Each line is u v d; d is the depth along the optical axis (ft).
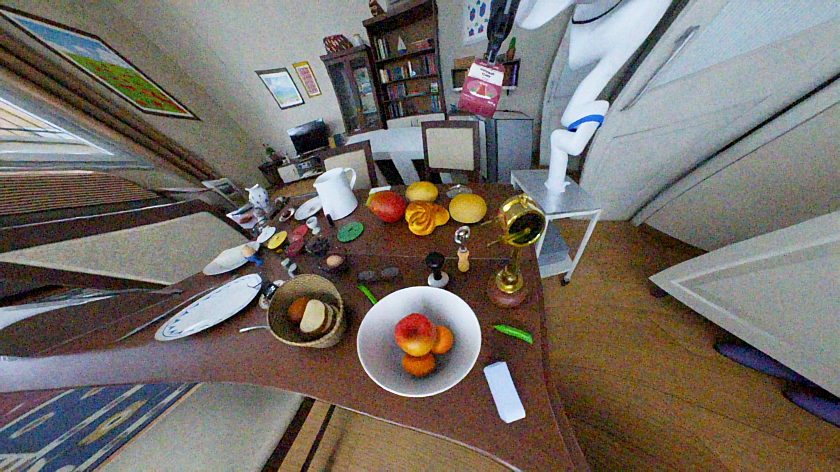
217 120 10.665
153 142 8.917
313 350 1.304
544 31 6.575
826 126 3.382
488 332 1.315
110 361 1.536
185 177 9.442
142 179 8.883
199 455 1.691
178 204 2.747
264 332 1.449
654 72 3.258
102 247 2.393
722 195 3.845
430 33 6.948
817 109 3.427
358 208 2.779
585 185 4.707
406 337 1.018
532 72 7.237
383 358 1.152
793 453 2.384
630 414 2.422
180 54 9.725
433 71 7.440
